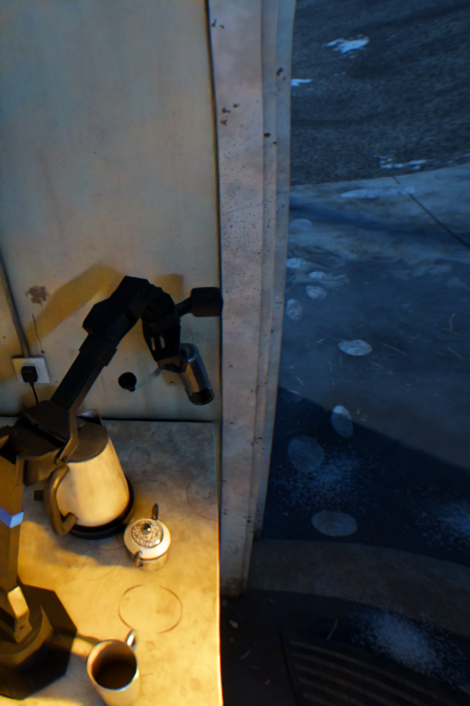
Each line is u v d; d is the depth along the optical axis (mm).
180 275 1004
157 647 832
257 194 851
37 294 1125
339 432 2060
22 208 1006
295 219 3492
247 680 1463
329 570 1639
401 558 1624
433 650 1469
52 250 1046
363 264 2900
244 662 1499
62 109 870
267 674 1464
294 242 3270
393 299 2598
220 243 941
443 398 2055
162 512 1040
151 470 1129
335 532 1734
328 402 2201
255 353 1047
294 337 2584
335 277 2876
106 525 1022
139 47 778
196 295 840
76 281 1077
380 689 1415
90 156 907
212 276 986
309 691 1420
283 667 1468
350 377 2273
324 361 2398
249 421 1165
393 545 1659
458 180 3359
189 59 768
